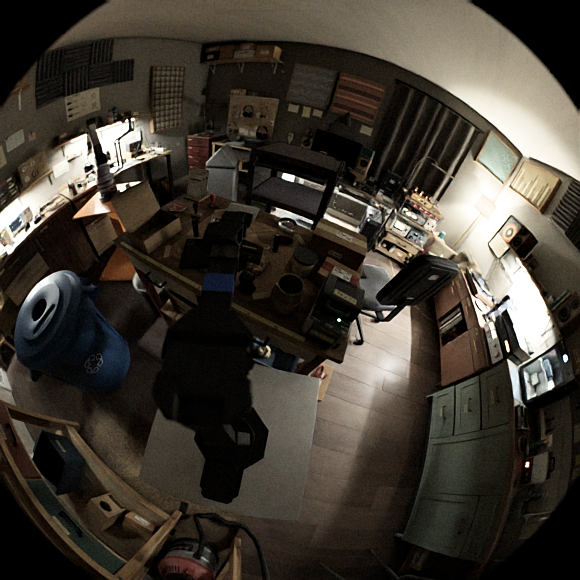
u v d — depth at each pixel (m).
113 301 1.316
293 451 0.456
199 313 0.212
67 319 0.508
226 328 0.208
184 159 2.540
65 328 0.490
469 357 1.163
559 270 0.561
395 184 1.955
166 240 0.716
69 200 0.956
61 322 0.477
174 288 0.711
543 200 0.679
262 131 2.286
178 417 0.135
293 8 0.423
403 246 2.229
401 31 0.389
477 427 0.699
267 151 1.163
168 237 0.719
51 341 0.417
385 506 0.777
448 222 2.174
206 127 2.287
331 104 1.743
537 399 0.415
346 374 1.420
